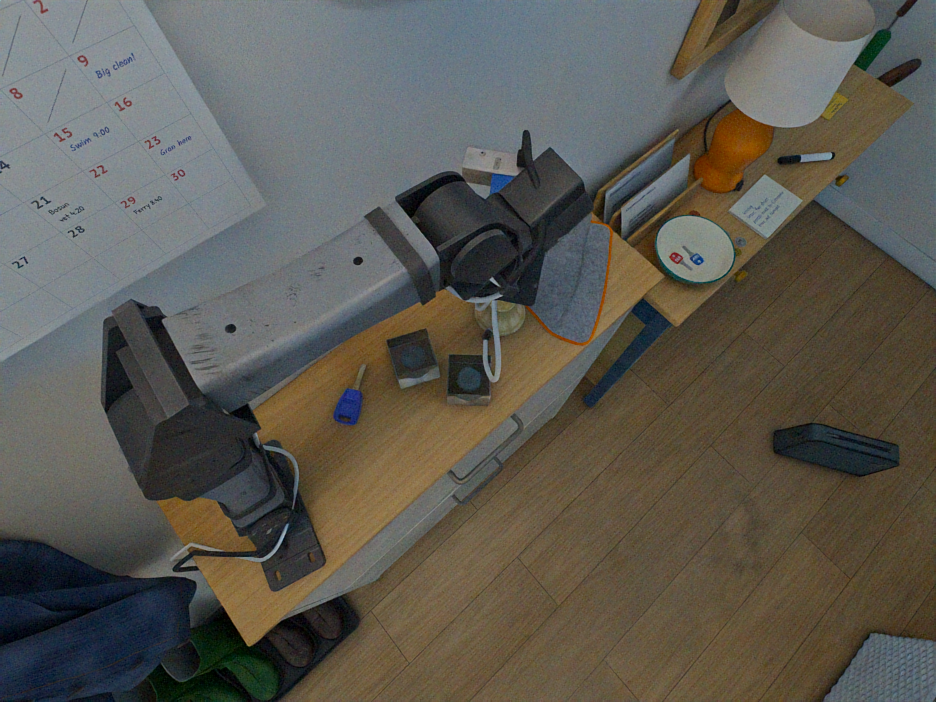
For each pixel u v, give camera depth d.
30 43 0.269
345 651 1.516
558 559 1.620
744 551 1.638
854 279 2.024
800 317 1.956
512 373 0.778
